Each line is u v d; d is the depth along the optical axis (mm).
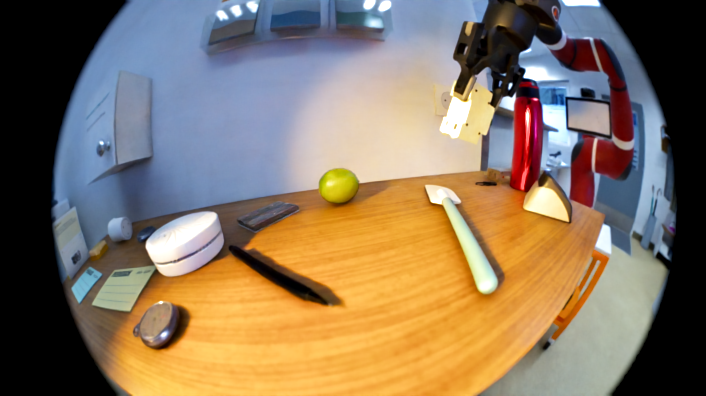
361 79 358
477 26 123
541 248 144
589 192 404
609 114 223
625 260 537
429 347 83
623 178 204
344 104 368
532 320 77
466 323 93
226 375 57
